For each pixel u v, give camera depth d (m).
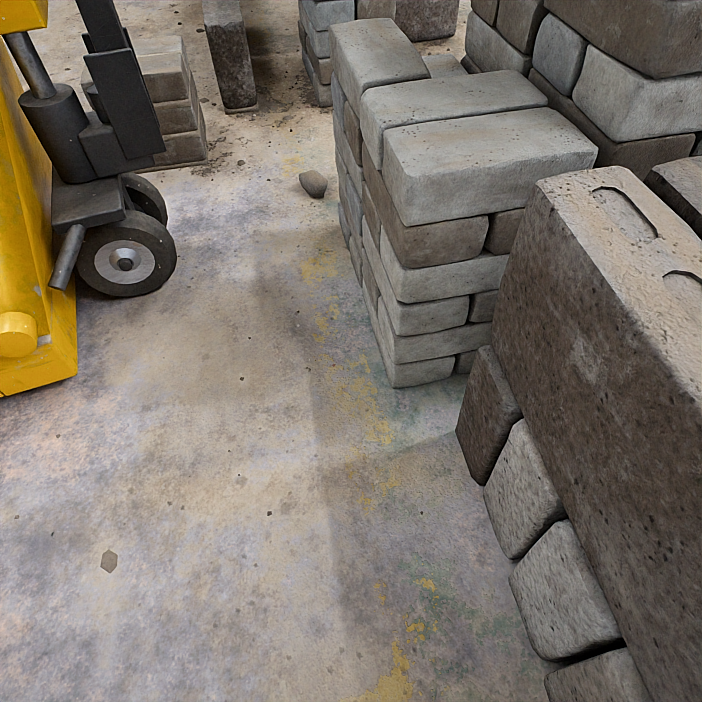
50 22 1.898
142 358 0.848
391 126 0.562
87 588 0.618
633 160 0.534
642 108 0.488
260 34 1.763
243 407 0.780
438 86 0.611
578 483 0.415
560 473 0.445
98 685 0.554
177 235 1.057
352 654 0.566
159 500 0.688
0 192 0.657
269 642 0.576
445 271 0.606
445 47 1.647
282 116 1.377
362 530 0.654
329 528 0.657
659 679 0.343
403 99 0.593
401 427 0.750
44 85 0.698
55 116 0.709
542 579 0.498
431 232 0.549
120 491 0.698
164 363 0.839
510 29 0.672
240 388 0.803
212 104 1.429
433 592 0.605
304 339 0.865
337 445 0.734
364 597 0.604
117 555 0.642
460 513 0.665
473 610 0.591
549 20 0.584
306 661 0.563
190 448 0.737
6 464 0.729
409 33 1.648
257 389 0.801
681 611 0.309
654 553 0.327
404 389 0.793
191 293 0.944
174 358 0.846
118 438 0.751
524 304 0.465
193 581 0.620
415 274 0.598
